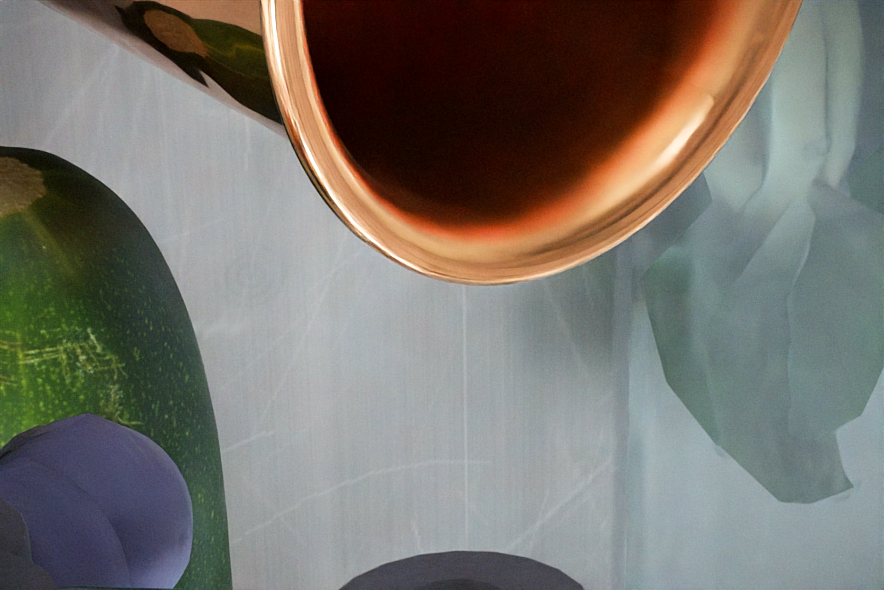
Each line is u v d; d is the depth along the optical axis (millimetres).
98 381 303
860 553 537
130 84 360
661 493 481
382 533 429
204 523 328
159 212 372
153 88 363
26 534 130
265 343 396
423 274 266
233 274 386
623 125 292
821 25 429
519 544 456
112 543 135
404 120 299
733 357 441
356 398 414
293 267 394
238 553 407
